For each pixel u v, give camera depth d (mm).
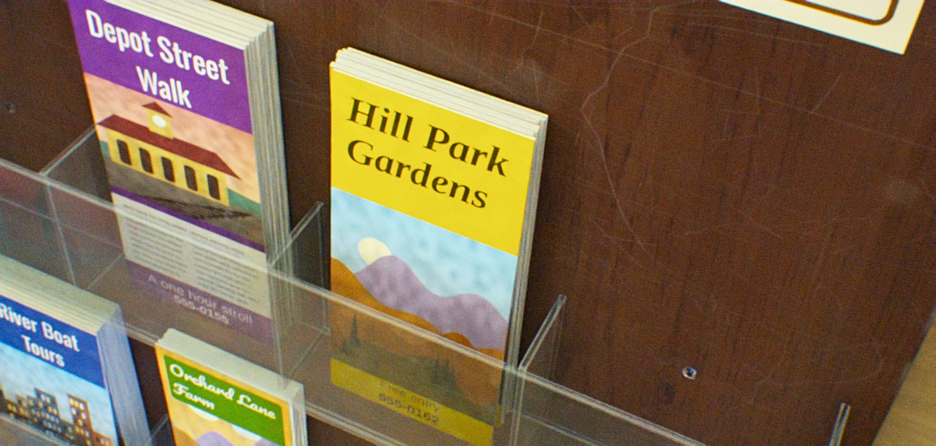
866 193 474
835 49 439
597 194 538
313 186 625
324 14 542
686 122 490
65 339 793
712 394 591
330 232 644
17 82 683
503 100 525
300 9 547
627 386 616
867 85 443
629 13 469
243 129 576
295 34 558
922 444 609
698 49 465
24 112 699
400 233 577
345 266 610
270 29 557
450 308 594
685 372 586
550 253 577
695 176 507
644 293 566
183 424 826
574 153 529
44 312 785
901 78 435
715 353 571
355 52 544
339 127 553
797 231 501
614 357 606
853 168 469
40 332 802
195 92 574
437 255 575
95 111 620
